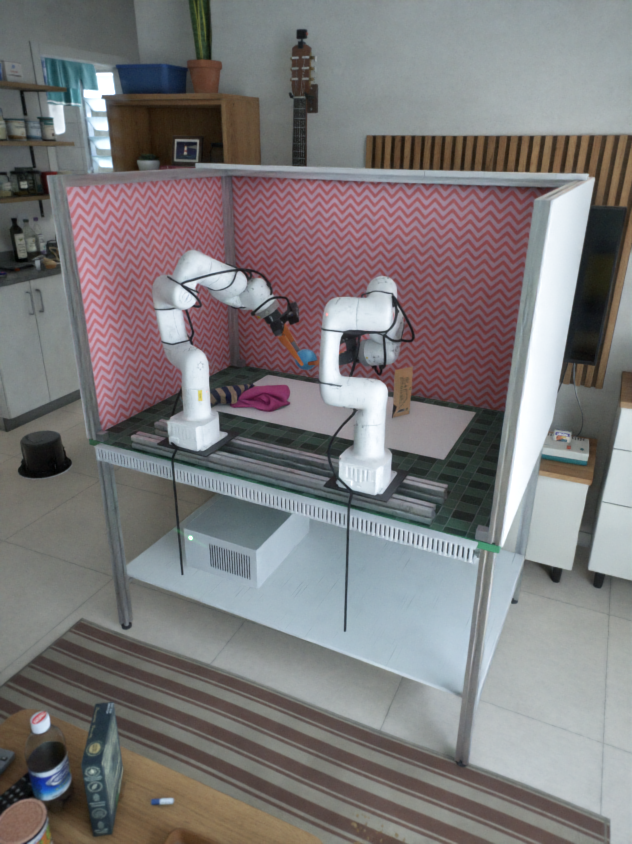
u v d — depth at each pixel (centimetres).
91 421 201.2
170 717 199.0
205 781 179.7
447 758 187.0
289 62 263.9
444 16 235.5
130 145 289.4
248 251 251.5
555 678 215.9
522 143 237.2
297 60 250.8
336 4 249.0
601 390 259.3
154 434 208.2
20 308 373.9
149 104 265.9
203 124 287.5
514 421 140.2
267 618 207.1
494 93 237.5
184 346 186.3
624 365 252.5
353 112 260.4
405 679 214.4
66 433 388.0
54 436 341.9
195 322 244.2
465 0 231.1
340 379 162.3
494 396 228.0
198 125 288.7
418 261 222.9
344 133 264.8
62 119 548.4
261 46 266.3
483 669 188.5
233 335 265.4
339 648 195.3
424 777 181.4
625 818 172.9
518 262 208.5
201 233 237.7
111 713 127.2
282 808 172.8
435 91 245.3
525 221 203.3
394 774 182.1
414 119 251.9
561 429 271.7
